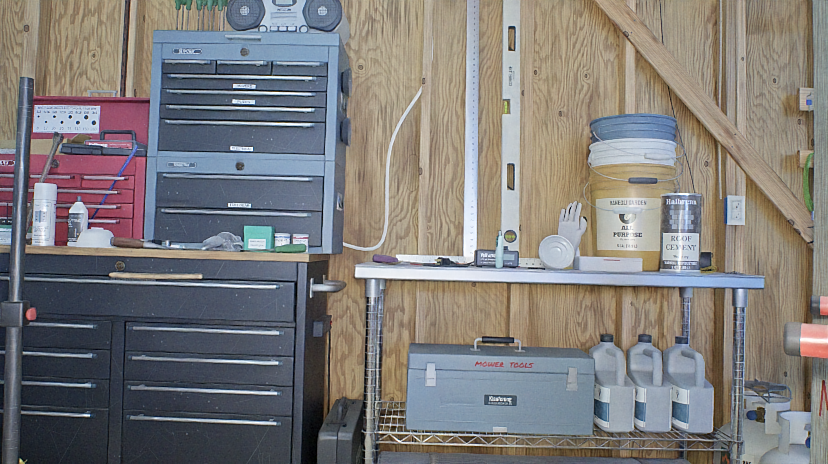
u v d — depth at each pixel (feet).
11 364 3.509
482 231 8.302
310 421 6.725
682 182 8.298
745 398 7.706
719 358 8.041
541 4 8.394
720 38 8.188
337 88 6.839
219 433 6.230
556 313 8.258
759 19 8.360
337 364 8.264
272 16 7.016
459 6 8.404
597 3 8.038
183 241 6.790
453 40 8.389
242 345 6.257
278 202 6.794
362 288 8.293
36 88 8.176
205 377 6.250
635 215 6.923
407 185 8.332
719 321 8.077
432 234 8.307
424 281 7.995
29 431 6.249
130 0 8.141
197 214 6.799
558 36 8.378
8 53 8.444
